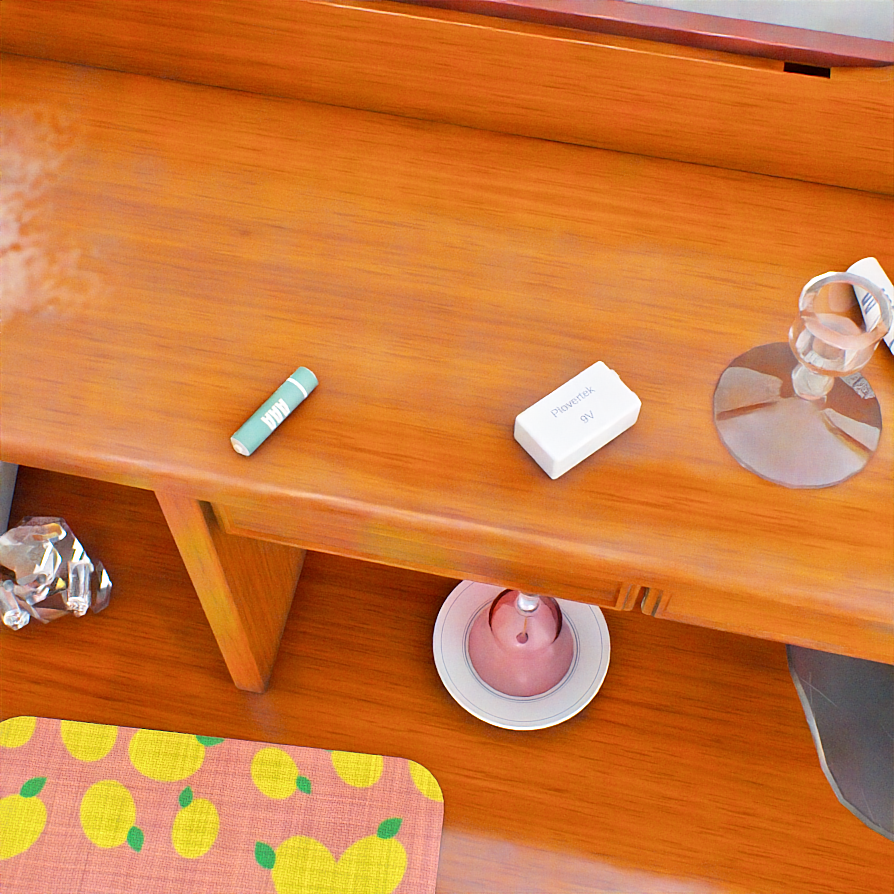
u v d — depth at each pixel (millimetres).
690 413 524
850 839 753
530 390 529
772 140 567
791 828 756
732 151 578
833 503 504
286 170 587
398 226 571
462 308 549
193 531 592
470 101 586
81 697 794
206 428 520
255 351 538
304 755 775
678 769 773
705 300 552
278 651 809
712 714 790
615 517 500
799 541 496
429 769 773
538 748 779
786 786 768
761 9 582
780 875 743
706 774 772
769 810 761
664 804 763
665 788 768
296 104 608
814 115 550
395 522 502
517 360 536
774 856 748
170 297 552
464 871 743
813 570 490
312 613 822
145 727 785
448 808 761
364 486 507
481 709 774
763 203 579
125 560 840
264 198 579
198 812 758
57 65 620
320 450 515
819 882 741
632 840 752
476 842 752
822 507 503
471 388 529
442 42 558
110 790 764
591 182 585
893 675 753
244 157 591
